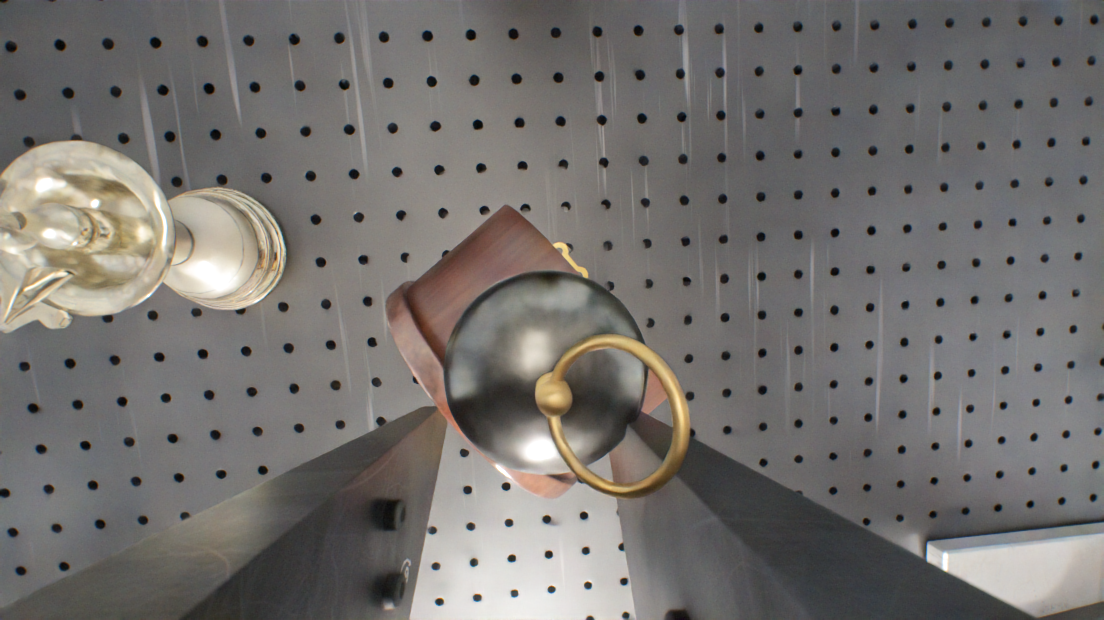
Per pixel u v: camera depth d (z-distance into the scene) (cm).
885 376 26.2
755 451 26.1
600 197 23.9
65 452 23.2
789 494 5.6
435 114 22.8
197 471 23.8
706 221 24.4
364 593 6.7
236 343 23.3
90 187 16.3
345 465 7.0
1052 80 25.1
